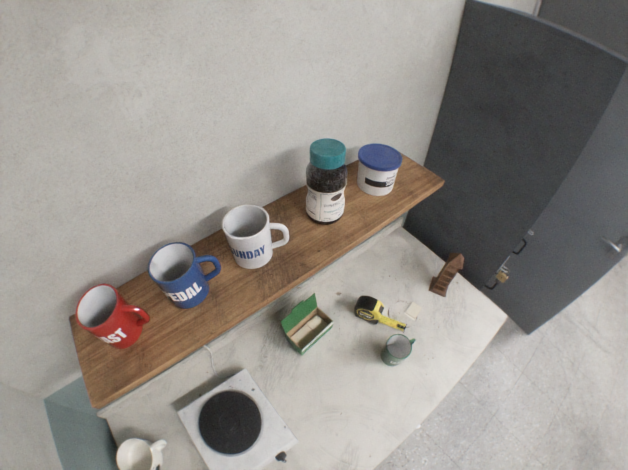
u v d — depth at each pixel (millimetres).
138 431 723
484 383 1587
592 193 1049
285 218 616
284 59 438
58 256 389
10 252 322
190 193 499
